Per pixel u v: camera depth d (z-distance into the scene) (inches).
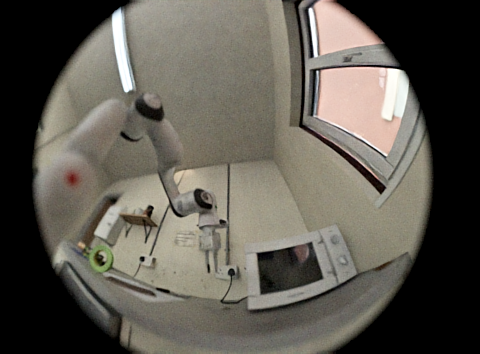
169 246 31.51
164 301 9.51
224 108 46.96
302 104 31.58
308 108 29.03
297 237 15.67
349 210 14.29
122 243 30.76
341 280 8.14
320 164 23.19
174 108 45.30
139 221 35.77
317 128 28.00
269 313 7.46
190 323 4.83
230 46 29.13
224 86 40.63
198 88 40.56
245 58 32.63
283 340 2.58
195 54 30.55
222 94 42.89
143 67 29.79
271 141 57.31
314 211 26.72
